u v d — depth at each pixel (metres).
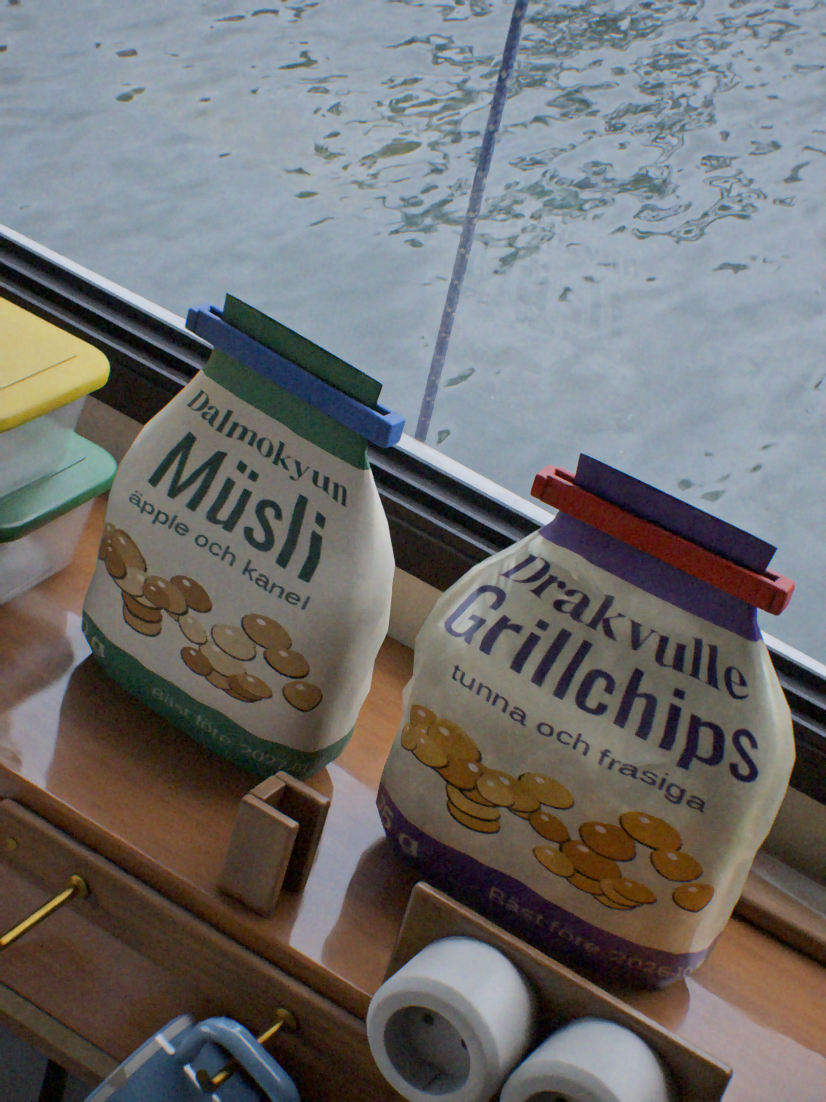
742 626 1.070
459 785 1.126
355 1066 1.090
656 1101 1.004
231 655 1.167
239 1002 1.113
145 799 1.162
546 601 1.097
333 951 1.106
